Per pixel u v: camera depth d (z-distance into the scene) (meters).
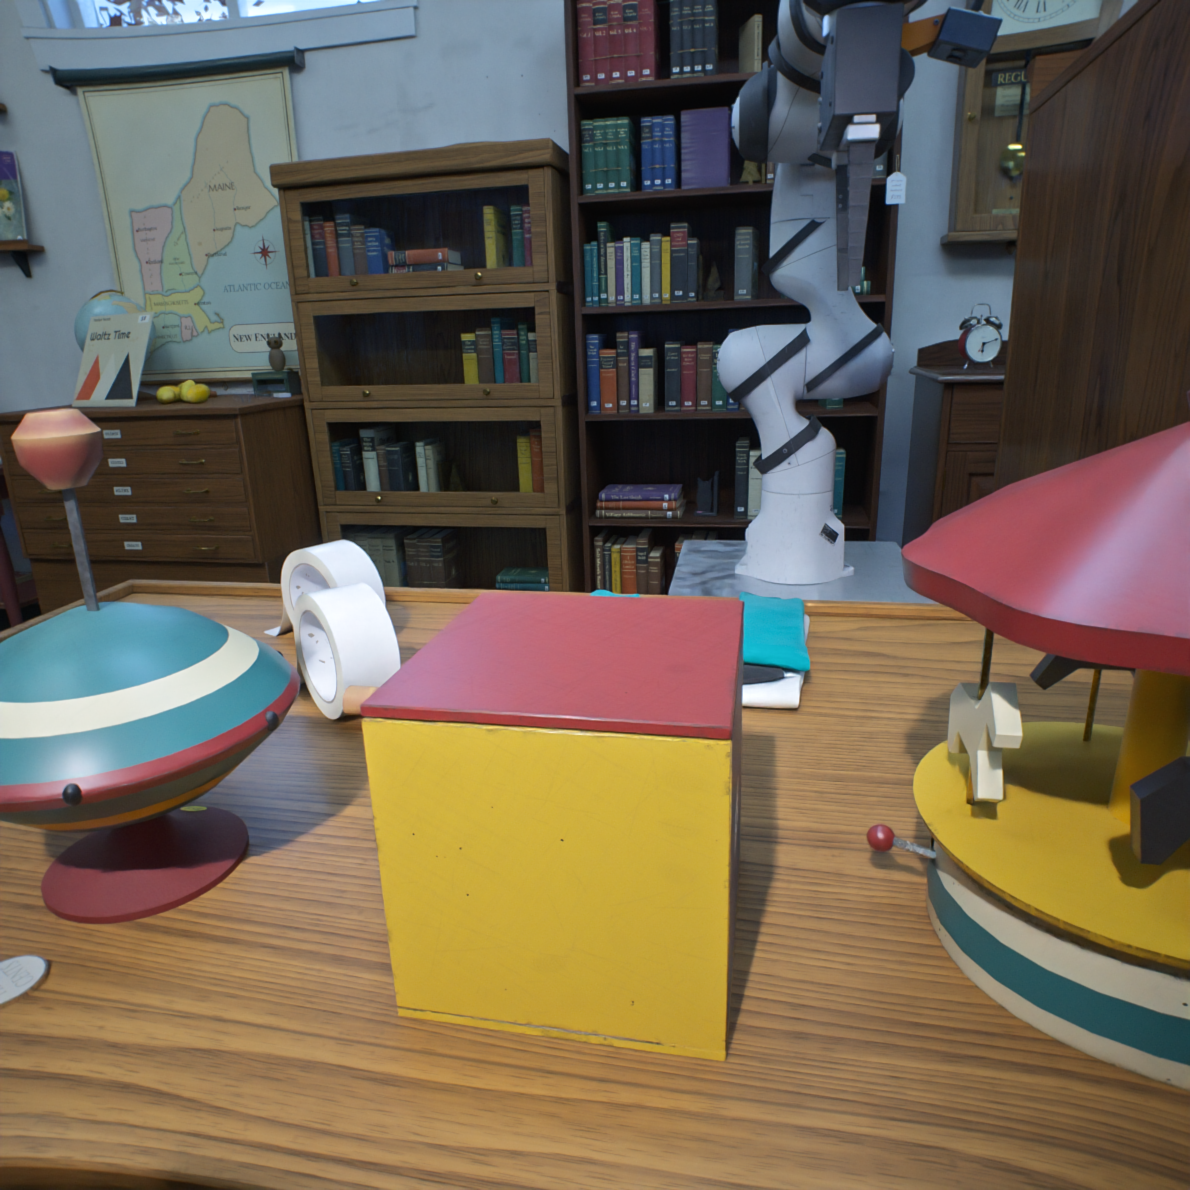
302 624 0.611
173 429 2.501
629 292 2.467
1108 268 0.990
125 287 3.037
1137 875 0.307
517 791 0.291
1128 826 0.337
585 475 2.624
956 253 2.489
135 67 2.774
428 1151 0.277
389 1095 0.299
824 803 0.474
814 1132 0.279
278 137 2.764
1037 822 0.343
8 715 0.347
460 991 0.324
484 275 2.486
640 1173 0.267
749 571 1.358
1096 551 0.266
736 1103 0.291
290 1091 0.301
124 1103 0.298
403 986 0.329
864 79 0.617
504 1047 0.318
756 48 2.294
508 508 2.689
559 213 2.470
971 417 2.090
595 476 2.755
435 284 2.524
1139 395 0.899
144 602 0.897
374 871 0.427
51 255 3.087
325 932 0.384
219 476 2.519
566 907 0.302
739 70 2.398
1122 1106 0.286
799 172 1.150
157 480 2.565
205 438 2.488
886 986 0.341
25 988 0.351
